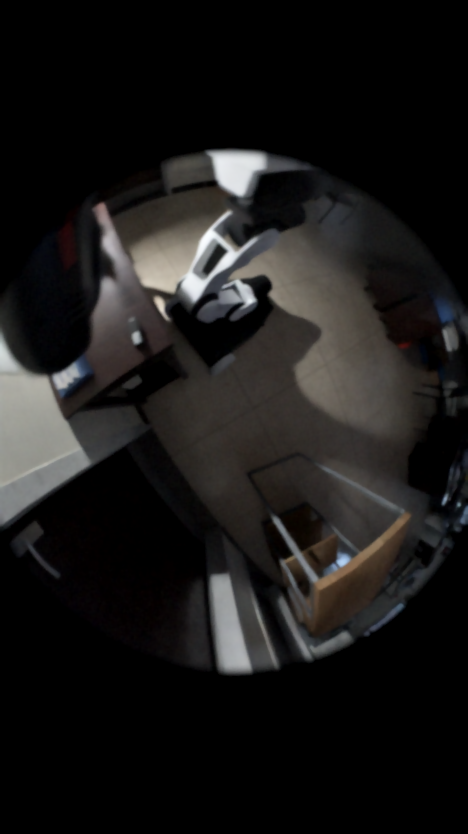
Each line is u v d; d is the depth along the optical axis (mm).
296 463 1367
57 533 275
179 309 910
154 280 1050
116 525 530
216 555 980
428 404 1790
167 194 915
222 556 952
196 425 1203
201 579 758
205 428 1216
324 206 1213
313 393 1339
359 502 1588
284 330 1253
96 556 350
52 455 301
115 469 740
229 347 1029
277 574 1491
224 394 1218
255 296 882
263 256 1169
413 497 1959
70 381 350
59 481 283
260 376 1251
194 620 447
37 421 288
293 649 606
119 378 412
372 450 1540
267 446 1307
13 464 174
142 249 991
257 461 1304
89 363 385
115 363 400
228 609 561
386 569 431
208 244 404
